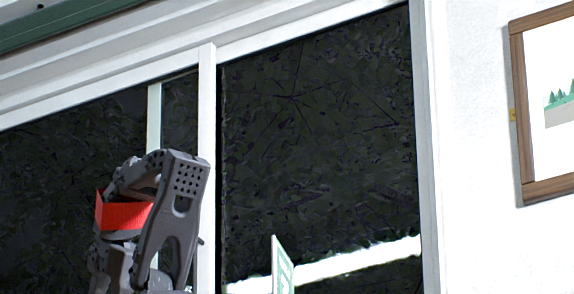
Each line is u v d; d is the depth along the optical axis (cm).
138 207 188.0
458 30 318.7
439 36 317.2
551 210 294.3
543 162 296.9
